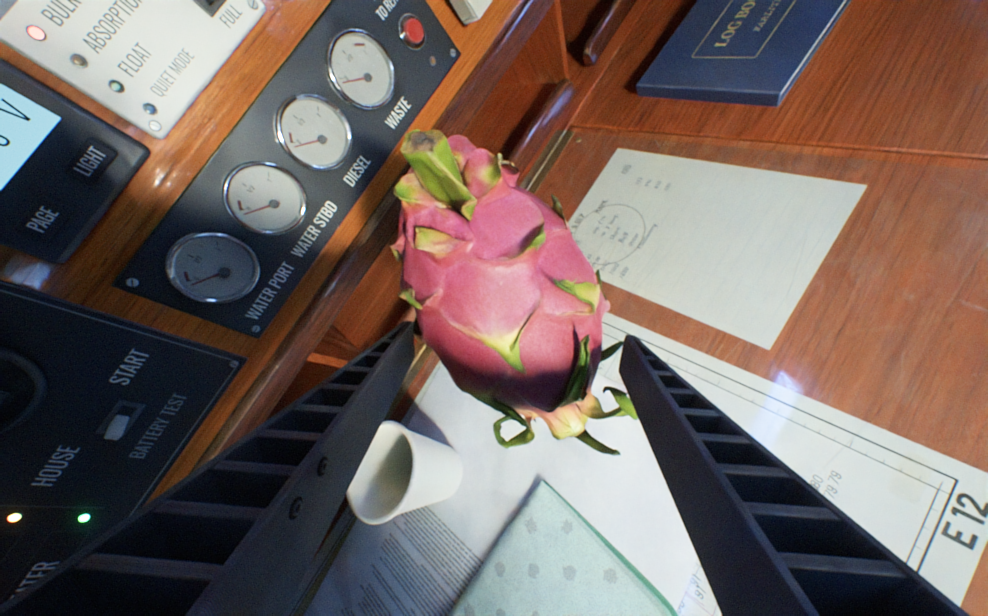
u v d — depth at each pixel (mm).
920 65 314
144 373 239
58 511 233
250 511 63
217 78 218
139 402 242
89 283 211
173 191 221
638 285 356
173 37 197
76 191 191
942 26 318
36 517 227
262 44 226
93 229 205
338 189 278
